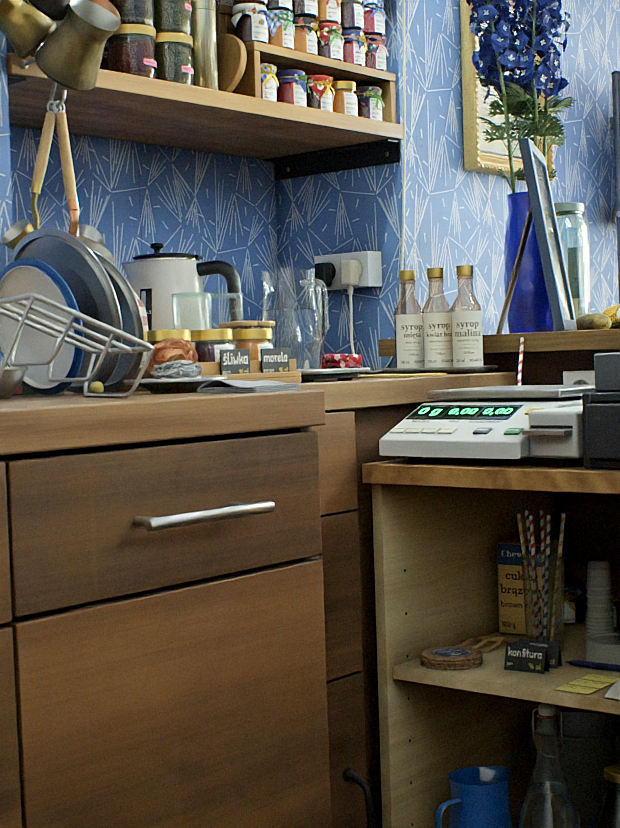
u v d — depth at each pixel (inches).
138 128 89.25
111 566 48.57
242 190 103.43
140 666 49.66
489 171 105.62
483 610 83.62
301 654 56.67
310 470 57.10
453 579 81.07
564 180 116.38
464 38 103.57
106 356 62.30
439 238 101.83
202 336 68.68
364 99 96.09
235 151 100.62
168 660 50.75
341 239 102.22
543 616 78.45
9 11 68.71
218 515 50.35
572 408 70.32
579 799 82.75
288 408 55.89
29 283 61.98
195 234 99.54
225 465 53.12
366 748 77.36
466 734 82.22
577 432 67.66
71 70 68.39
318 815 57.55
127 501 49.16
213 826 52.62
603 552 88.15
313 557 58.48
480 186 106.18
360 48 94.94
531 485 68.10
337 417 74.02
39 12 69.65
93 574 47.92
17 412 45.25
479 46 98.30
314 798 57.35
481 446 70.43
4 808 44.92
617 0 124.03
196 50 84.04
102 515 48.24
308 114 89.51
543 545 79.97
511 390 74.50
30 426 45.67
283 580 55.78
